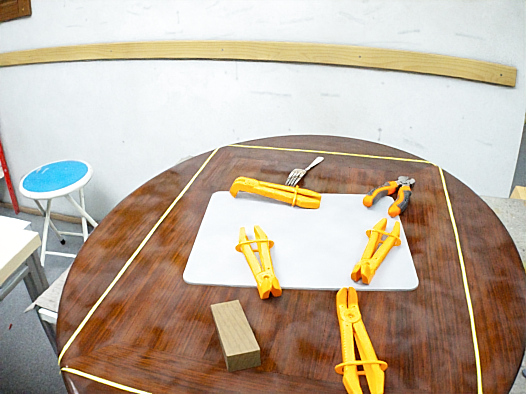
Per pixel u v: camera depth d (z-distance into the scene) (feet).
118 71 5.879
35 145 7.076
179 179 3.131
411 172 3.120
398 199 2.654
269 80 5.298
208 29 5.208
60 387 4.526
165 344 1.819
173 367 1.709
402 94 4.864
